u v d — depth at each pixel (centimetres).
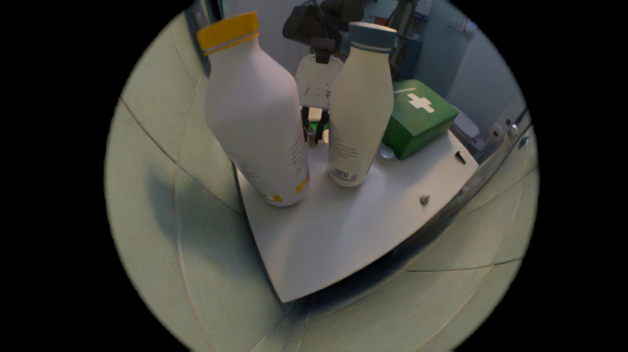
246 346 7.8
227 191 26.0
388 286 21.5
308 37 20.0
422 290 13.2
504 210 11.9
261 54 10.1
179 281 6.8
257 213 27.2
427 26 137.4
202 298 7.9
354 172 24.6
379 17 130.4
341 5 16.4
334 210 27.5
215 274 11.7
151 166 8.3
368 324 12.4
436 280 13.1
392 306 13.9
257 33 8.5
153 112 9.1
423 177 30.3
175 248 8.3
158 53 8.3
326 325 16.7
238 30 6.8
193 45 20.5
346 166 23.5
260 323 12.9
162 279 5.3
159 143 10.0
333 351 9.2
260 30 103.3
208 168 21.1
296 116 15.2
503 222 10.3
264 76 10.5
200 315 6.4
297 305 29.7
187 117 17.4
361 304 19.7
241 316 10.9
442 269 14.5
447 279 11.5
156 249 6.1
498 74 60.5
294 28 18.0
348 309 20.0
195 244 11.2
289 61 148.5
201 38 6.2
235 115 10.6
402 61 35.2
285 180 20.4
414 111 29.3
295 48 137.7
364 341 9.2
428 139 32.3
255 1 73.7
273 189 21.1
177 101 14.5
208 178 20.0
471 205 28.4
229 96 9.9
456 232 22.4
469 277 8.6
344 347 9.4
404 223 25.8
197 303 7.0
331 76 25.6
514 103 41.3
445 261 15.9
